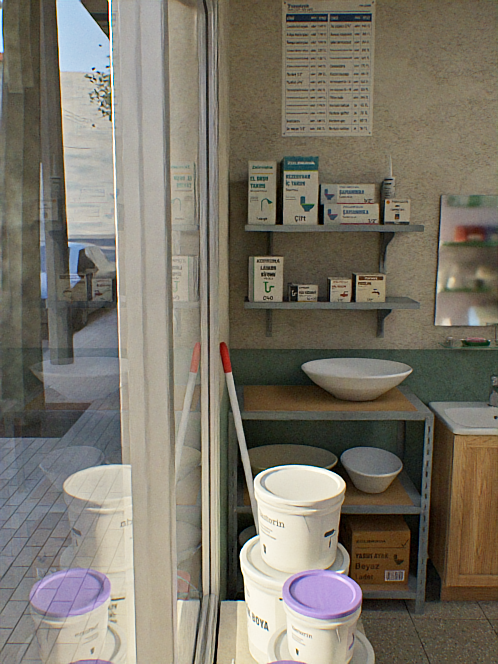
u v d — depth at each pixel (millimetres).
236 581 2830
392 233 2860
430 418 2704
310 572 1593
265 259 2841
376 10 2894
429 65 2932
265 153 2999
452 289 3088
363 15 2897
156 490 799
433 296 3106
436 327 3131
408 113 2967
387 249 3070
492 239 3048
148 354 771
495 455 2793
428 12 2895
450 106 2961
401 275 3090
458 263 3067
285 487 1785
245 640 1918
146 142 730
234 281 3098
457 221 3035
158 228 746
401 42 2916
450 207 3024
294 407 2771
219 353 2036
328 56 2926
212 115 1859
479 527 2848
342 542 3107
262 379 3177
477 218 3032
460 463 2791
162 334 767
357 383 2751
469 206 3023
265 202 2800
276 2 2890
